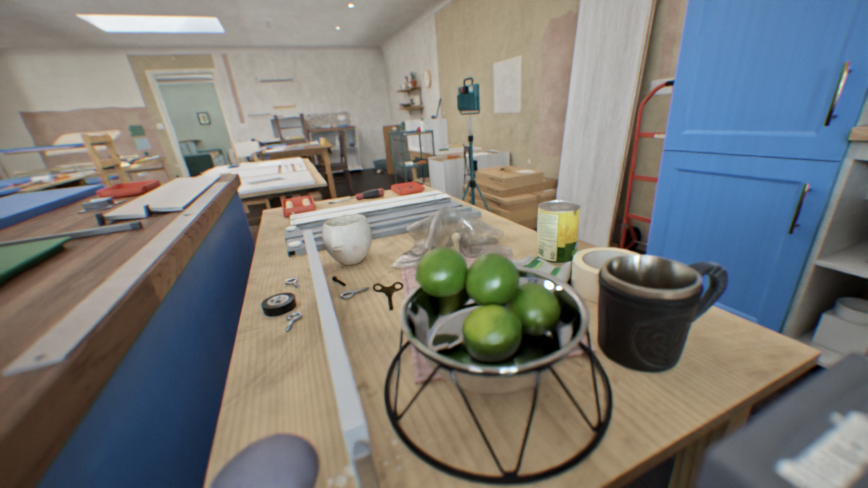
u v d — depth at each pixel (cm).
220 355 59.4
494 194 300.3
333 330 34.1
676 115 152.0
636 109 233.2
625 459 28.3
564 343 34.0
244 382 40.3
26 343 26.1
